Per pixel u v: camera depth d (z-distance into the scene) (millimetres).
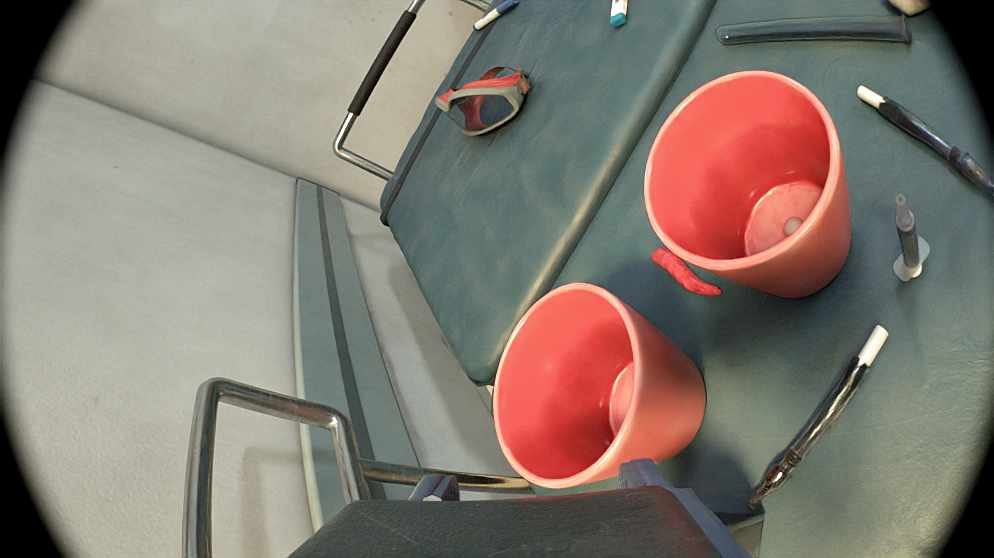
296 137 1370
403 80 1423
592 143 435
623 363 312
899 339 171
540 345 286
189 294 583
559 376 297
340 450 364
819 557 165
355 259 1088
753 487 216
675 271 303
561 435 280
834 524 167
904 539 129
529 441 264
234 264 738
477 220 571
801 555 174
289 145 1372
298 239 944
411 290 1106
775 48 279
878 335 174
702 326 283
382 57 893
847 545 155
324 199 1309
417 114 1499
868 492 158
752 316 255
